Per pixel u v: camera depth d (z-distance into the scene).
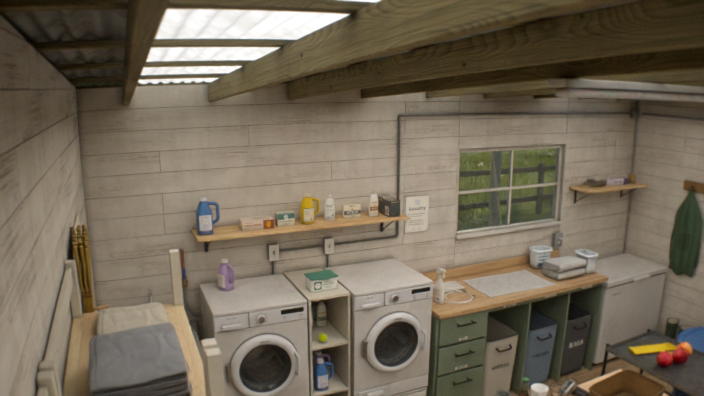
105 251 3.442
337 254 4.110
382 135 4.073
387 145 4.104
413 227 4.322
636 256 5.203
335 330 3.800
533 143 4.662
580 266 4.458
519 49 1.584
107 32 1.641
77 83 3.293
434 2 1.014
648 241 5.128
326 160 3.935
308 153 3.871
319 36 1.587
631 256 5.209
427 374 3.922
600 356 4.697
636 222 5.257
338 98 3.882
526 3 0.784
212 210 3.677
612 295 4.591
